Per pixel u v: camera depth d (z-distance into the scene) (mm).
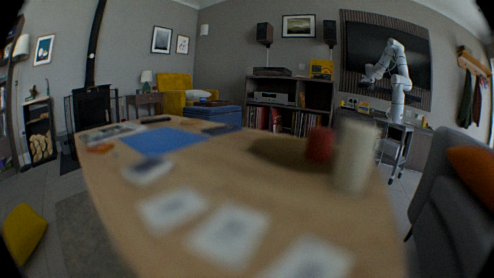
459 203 171
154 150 396
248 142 515
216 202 232
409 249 452
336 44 1750
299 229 186
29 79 529
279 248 158
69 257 279
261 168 349
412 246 460
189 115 1842
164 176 286
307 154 396
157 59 2361
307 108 1847
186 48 2795
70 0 589
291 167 358
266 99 2064
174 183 268
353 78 1783
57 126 1137
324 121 2135
